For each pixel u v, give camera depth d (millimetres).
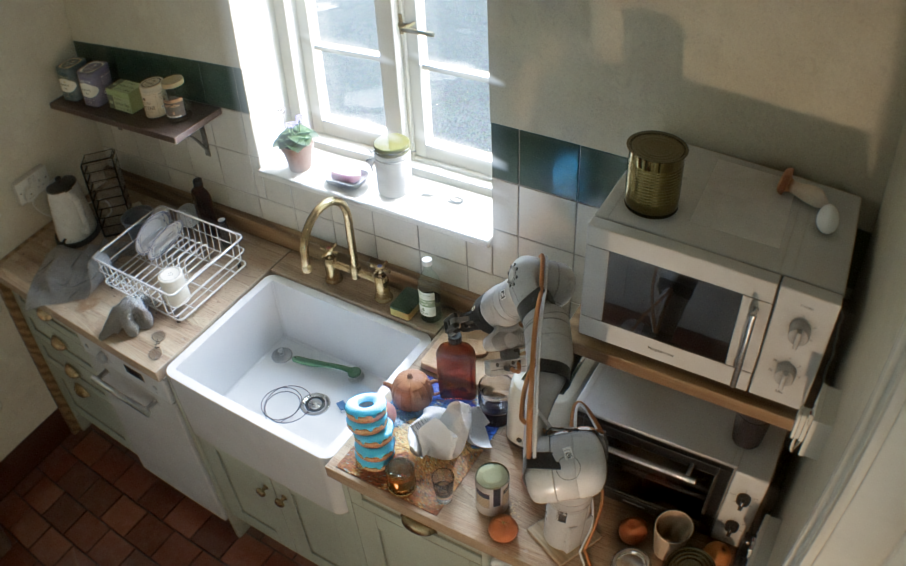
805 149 1391
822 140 1358
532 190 1843
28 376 2799
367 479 1766
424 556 1926
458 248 2094
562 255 1909
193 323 2216
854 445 696
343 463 1805
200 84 2280
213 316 2235
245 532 2695
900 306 762
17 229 2577
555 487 986
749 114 1421
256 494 2342
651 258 1283
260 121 2287
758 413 1322
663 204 1293
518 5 1565
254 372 2387
